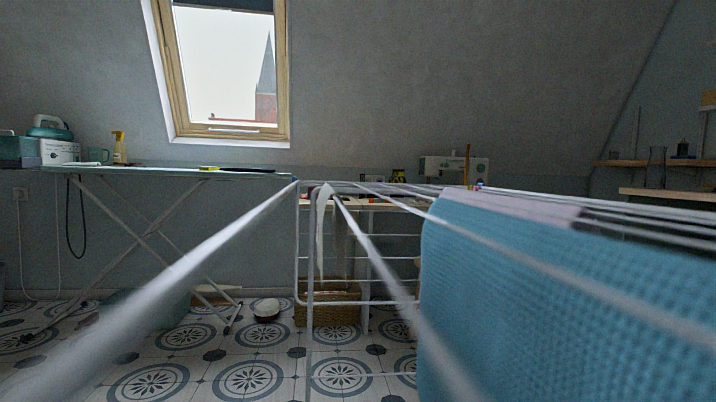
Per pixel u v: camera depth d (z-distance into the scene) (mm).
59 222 2162
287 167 2320
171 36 1984
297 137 2227
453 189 800
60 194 2148
